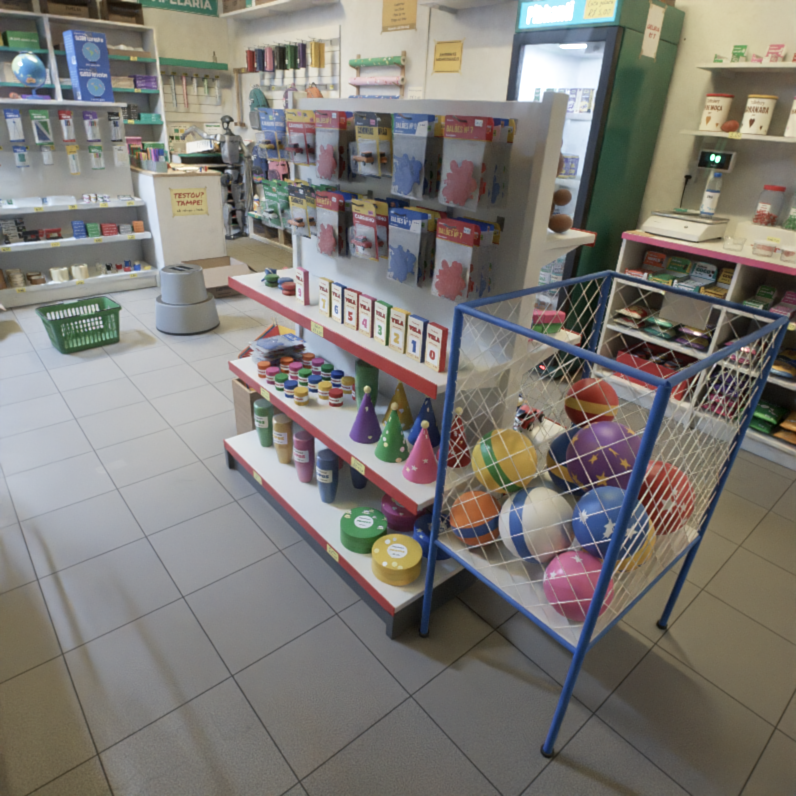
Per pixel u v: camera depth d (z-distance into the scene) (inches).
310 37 196.60
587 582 43.62
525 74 112.46
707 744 51.94
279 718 52.40
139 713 51.87
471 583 68.98
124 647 58.29
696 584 71.23
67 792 45.12
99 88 154.60
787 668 60.02
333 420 68.26
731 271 103.46
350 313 60.15
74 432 96.15
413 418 69.82
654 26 99.46
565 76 120.69
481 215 53.91
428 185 51.01
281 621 62.73
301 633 61.41
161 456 91.10
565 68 119.68
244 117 249.68
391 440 60.03
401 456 60.69
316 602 65.52
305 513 72.39
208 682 55.32
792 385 93.19
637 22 95.75
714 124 102.80
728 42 102.10
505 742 51.46
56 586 65.10
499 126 44.25
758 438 99.78
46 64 198.93
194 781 46.75
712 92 106.62
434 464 57.69
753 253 96.70
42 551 70.08
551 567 46.09
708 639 63.30
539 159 46.69
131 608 62.99
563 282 52.56
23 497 79.47
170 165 180.52
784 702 56.21
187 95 240.31
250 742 50.14
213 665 57.10
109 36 213.12
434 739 51.40
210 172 170.68
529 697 55.79
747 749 51.57
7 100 140.35
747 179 106.22
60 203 155.43
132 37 218.35
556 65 117.45
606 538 43.28
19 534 72.56
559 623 46.25
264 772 47.83
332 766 48.67
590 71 120.27
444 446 49.91
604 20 94.30
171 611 63.00
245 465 82.49
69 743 48.80
